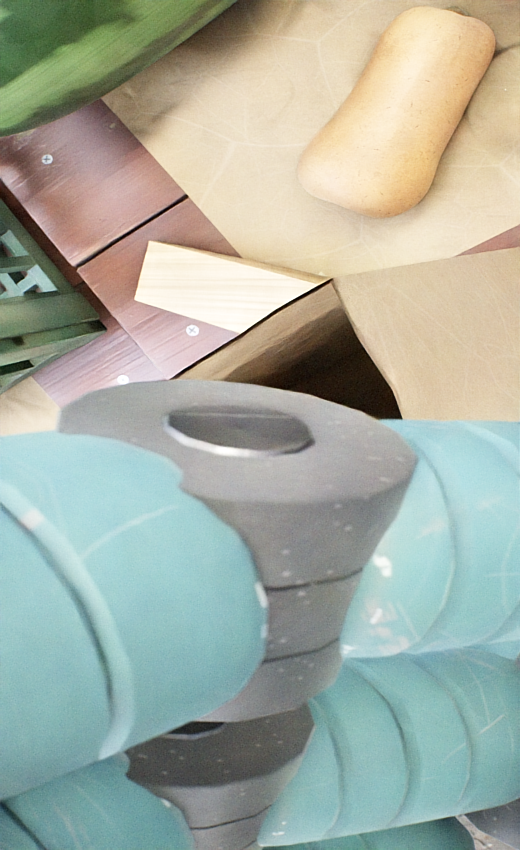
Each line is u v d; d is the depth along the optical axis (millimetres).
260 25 436
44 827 67
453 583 71
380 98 381
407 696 93
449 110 384
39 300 532
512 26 389
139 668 52
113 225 510
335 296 217
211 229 488
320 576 65
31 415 627
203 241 492
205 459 65
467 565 70
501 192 423
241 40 443
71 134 501
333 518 62
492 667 100
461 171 427
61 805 70
